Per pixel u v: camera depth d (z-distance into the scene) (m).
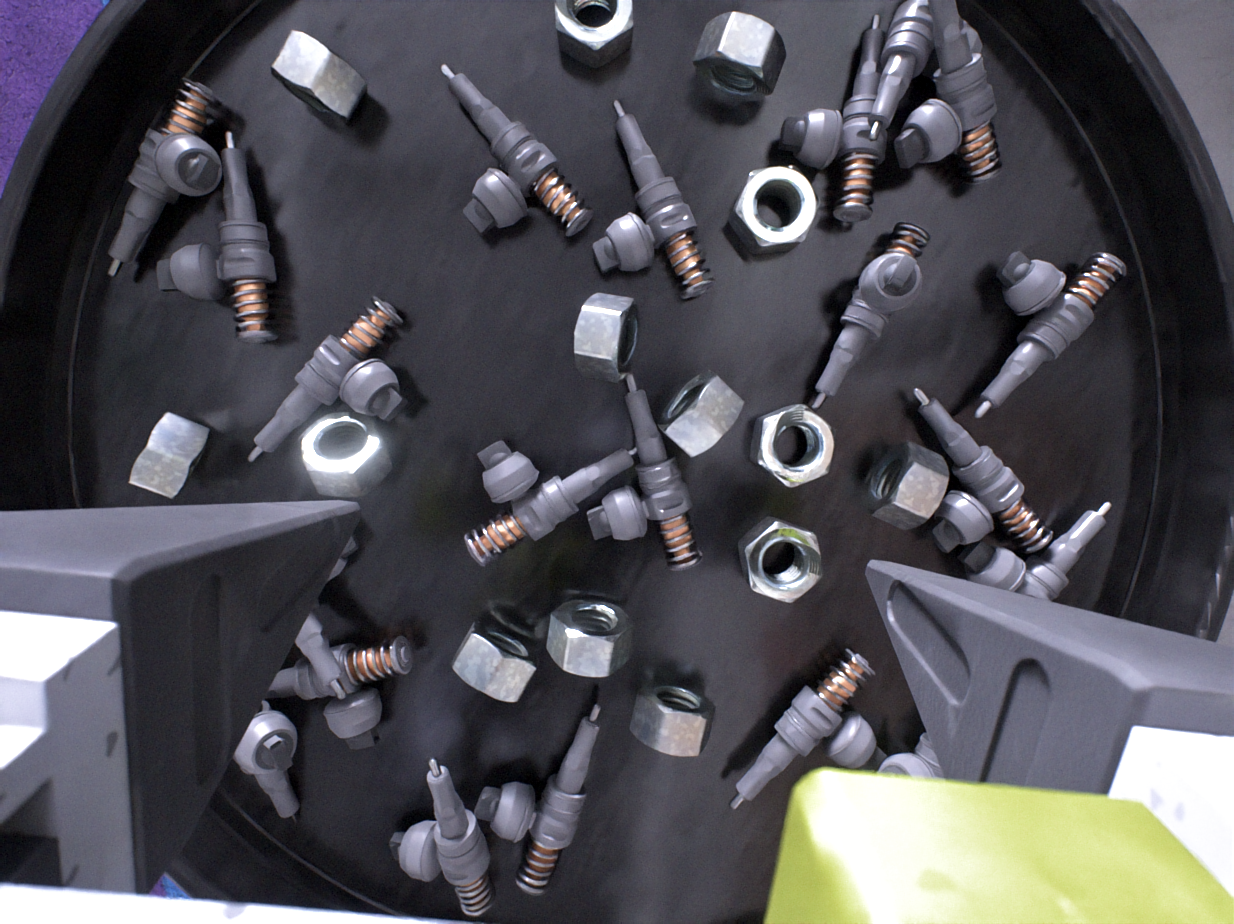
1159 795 0.059
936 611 0.097
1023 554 0.187
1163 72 0.163
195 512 0.088
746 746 0.188
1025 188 0.182
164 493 0.164
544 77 0.178
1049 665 0.073
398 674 0.175
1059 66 0.181
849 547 0.186
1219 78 0.204
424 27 0.176
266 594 0.087
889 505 0.169
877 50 0.173
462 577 0.184
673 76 0.178
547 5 0.177
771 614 0.187
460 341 0.181
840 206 0.172
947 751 0.090
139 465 0.160
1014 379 0.176
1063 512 0.187
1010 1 0.178
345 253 0.179
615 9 0.170
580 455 0.183
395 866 0.188
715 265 0.181
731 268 0.181
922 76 0.180
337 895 0.188
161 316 0.179
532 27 0.177
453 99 0.177
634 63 0.178
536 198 0.174
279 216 0.178
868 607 0.187
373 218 0.179
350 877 0.188
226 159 0.169
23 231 0.162
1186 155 0.165
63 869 0.055
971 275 0.183
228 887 0.172
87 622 0.058
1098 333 0.185
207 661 0.074
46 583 0.057
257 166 0.177
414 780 0.187
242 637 0.080
